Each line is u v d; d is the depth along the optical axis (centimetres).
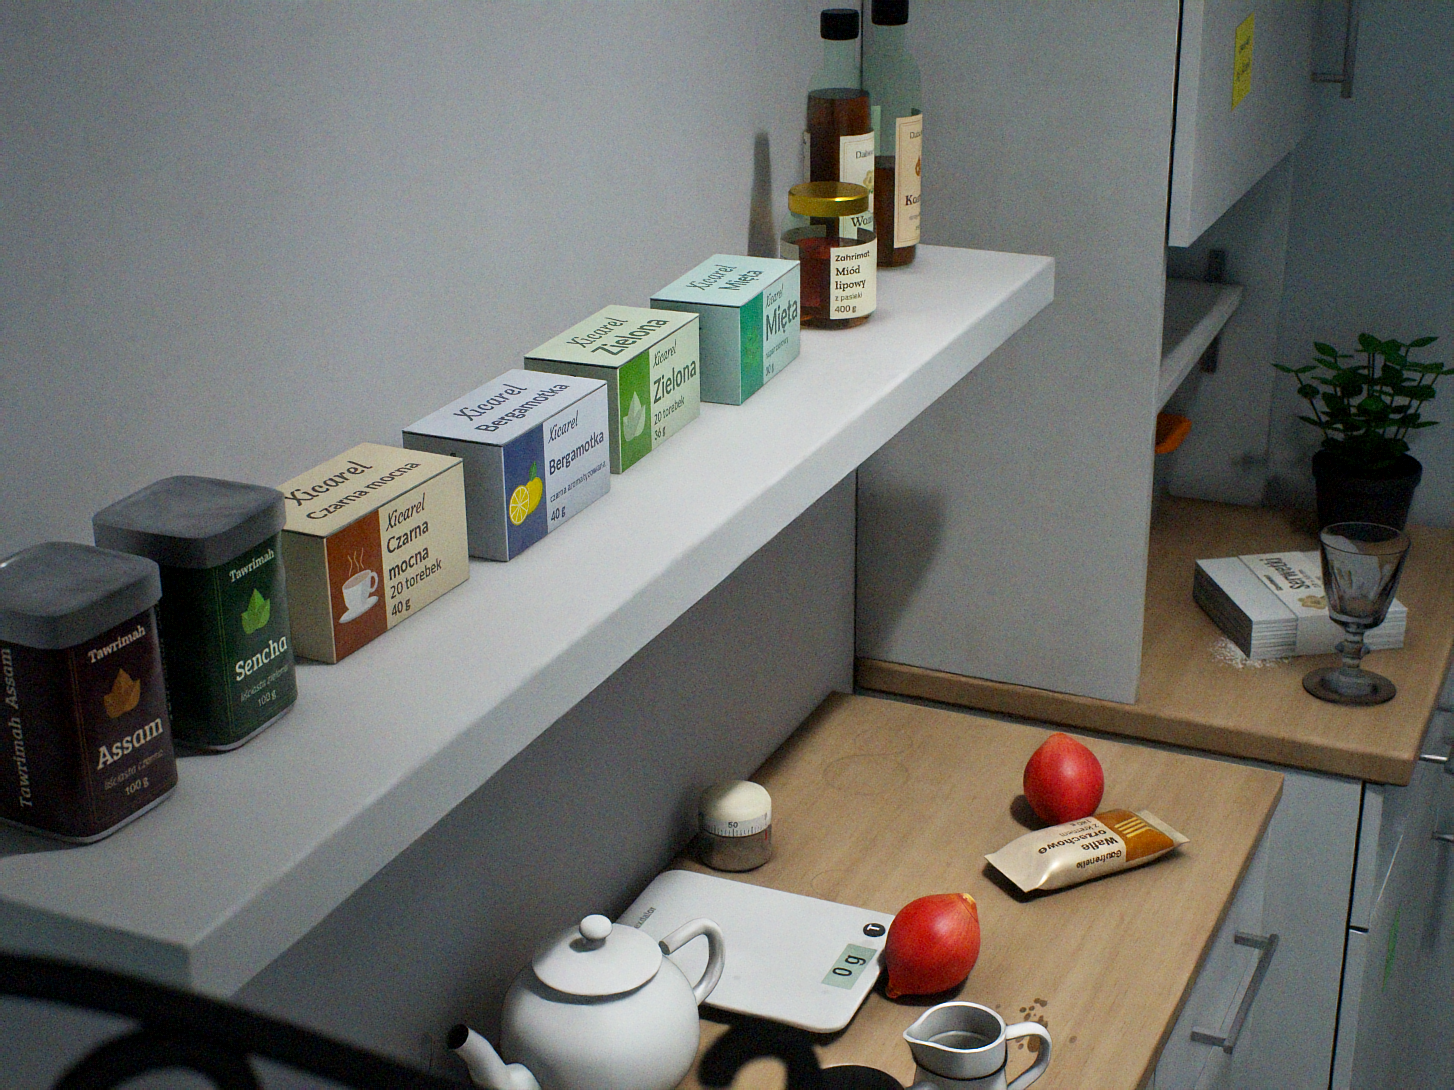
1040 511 208.8
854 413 149.8
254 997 132.8
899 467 213.4
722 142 176.0
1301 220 253.8
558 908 169.4
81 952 90.7
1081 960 172.0
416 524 117.4
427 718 106.9
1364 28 243.4
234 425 122.5
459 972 156.2
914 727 210.1
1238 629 223.4
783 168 188.1
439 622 117.7
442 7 135.6
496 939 160.7
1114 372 200.8
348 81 127.6
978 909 179.3
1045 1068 151.6
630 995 148.9
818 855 187.7
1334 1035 215.9
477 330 145.3
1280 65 220.8
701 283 154.2
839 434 147.0
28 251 105.5
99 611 92.8
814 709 215.0
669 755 184.5
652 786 182.2
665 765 184.0
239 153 119.3
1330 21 244.7
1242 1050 207.8
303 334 127.3
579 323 145.2
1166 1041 165.0
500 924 160.9
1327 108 248.1
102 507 113.3
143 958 89.2
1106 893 181.4
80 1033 117.9
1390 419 241.8
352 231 130.3
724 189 177.7
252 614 103.2
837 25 171.3
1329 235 253.0
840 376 157.5
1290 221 254.3
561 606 119.5
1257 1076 220.4
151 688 97.0
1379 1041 239.6
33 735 94.1
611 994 148.0
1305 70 233.7
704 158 173.4
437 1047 154.9
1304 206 253.1
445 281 140.7
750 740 200.8
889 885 183.0
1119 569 207.4
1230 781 199.2
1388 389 256.3
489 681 110.7
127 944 89.3
